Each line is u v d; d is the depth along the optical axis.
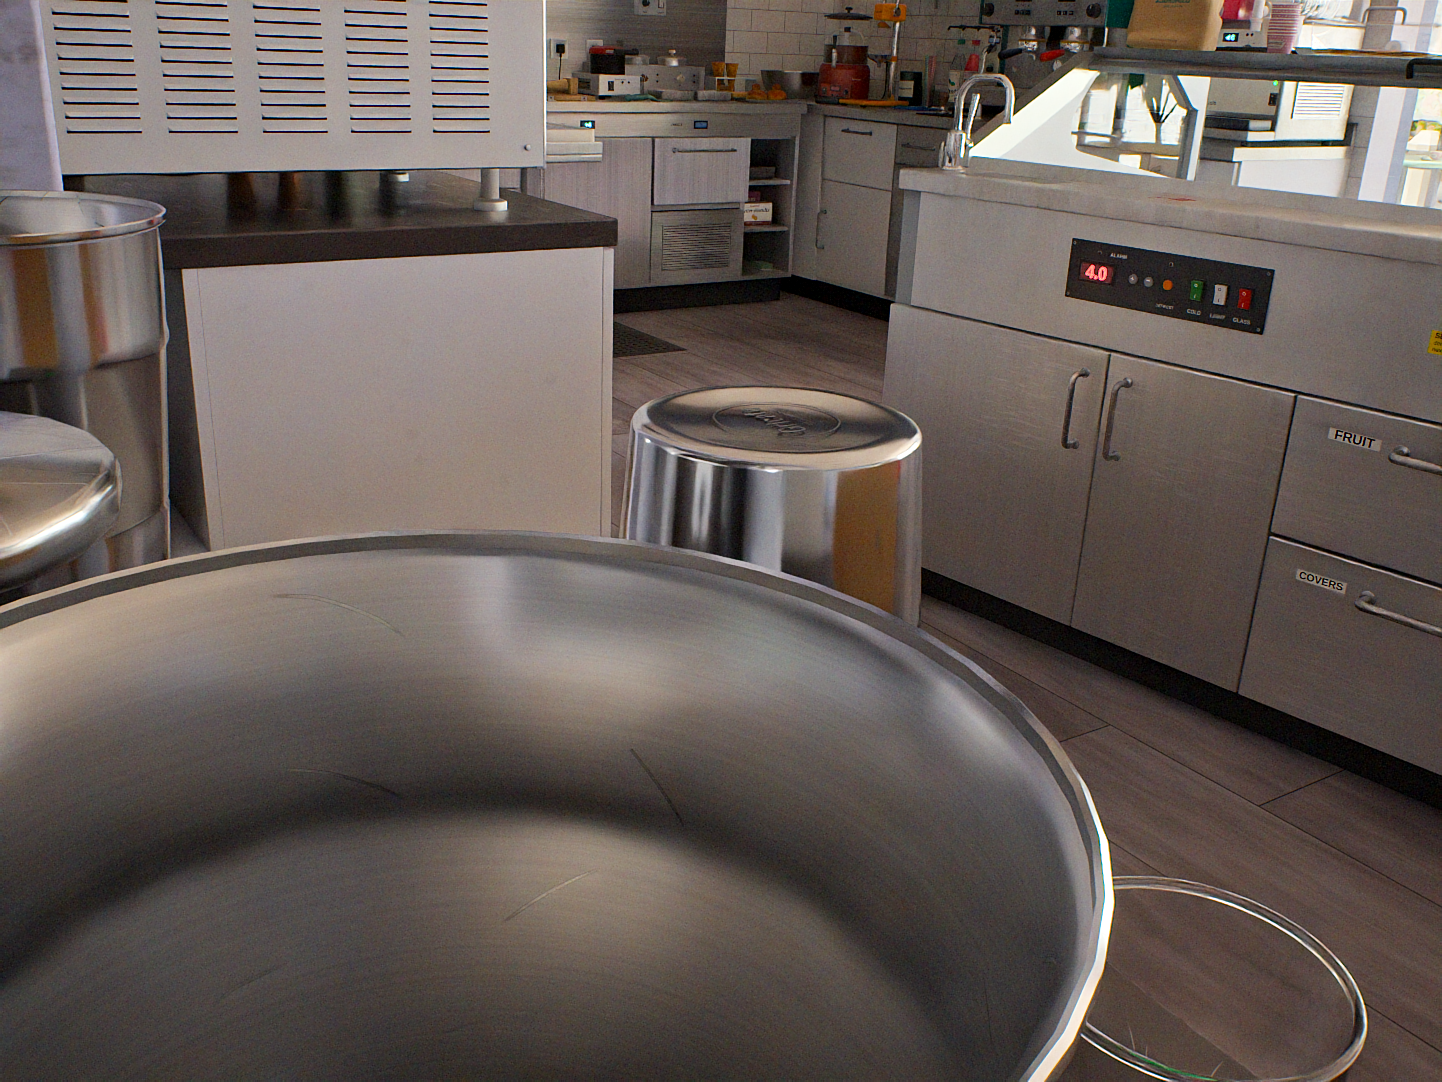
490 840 0.143
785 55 6.665
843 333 5.722
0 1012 0.116
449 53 1.803
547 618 0.135
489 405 1.903
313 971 0.141
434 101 1.816
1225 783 2.300
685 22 6.301
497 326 1.870
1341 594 2.225
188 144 1.666
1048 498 2.638
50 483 0.069
